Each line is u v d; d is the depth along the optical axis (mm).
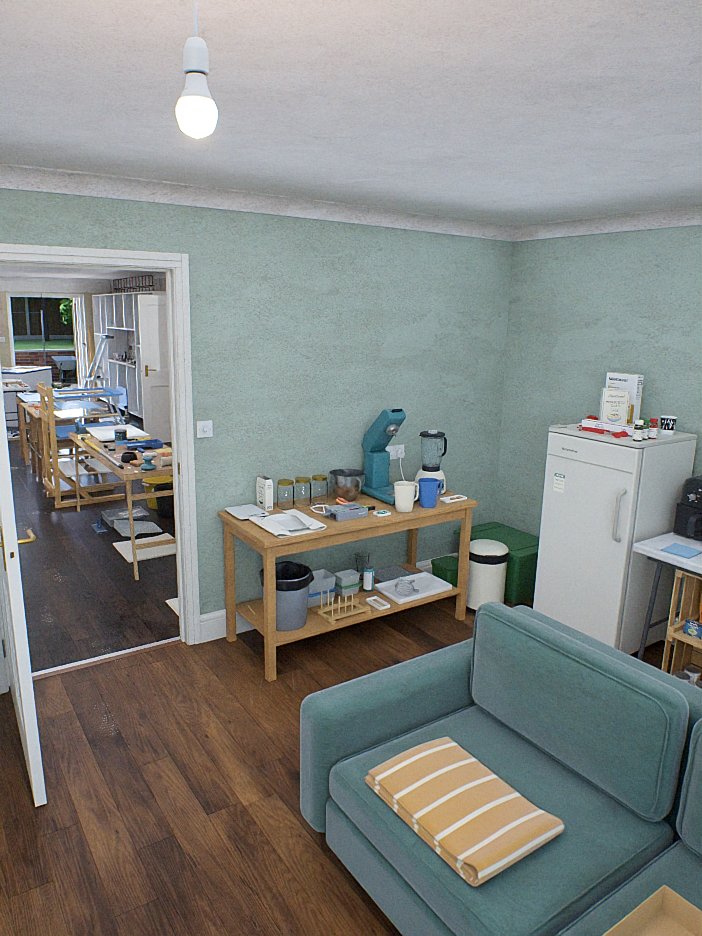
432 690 2265
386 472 3957
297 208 3467
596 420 3540
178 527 3506
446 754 2004
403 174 2778
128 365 10983
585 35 1341
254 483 3664
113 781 2541
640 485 3229
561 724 1942
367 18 1295
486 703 2224
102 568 4665
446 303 4186
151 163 2637
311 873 2138
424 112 1909
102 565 4720
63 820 2330
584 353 4033
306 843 2264
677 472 3400
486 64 1523
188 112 890
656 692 1720
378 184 3007
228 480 3572
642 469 3211
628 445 3196
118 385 11712
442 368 4271
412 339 4089
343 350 3822
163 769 2620
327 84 1688
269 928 1933
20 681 2265
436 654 2388
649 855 1719
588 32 1326
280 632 3372
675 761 1710
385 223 3803
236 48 1458
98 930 1904
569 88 1665
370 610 3646
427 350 4172
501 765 2020
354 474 3890
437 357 4230
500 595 4068
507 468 4669
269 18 1302
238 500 3629
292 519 3413
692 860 1662
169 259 3150
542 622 2256
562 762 1996
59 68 1581
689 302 3449
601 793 1908
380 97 1784
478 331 4386
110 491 6647
